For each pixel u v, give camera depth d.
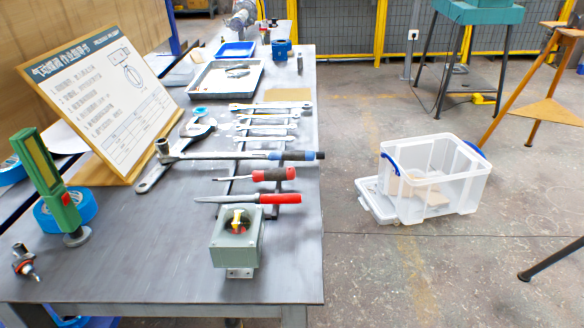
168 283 0.615
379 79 3.680
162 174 0.890
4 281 0.629
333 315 1.434
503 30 3.840
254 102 1.231
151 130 1.027
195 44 2.594
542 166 2.268
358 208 1.982
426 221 1.877
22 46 0.837
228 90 1.343
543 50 1.769
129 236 0.715
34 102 0.873
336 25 3.859
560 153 2.390
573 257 1.641
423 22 3.745
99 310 0.742
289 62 1.646
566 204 1.953
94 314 0.751
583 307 1.424
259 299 0.583
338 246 1.748
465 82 2.899
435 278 1.569
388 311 1.441
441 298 1.483
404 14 3.777
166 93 1.174
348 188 2.139
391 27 3.855
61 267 0.652
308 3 3.741
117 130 0.899
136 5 1.389
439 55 4.012
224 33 2.438
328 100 3.263
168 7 1.673
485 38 3.893
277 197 0.753
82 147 1.029
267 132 1.072
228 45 1.857
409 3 3.714
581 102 3.062
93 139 0.816
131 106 0.984
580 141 2.513
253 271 0.630
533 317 1.396
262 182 0.857
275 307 0.719
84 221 0.750
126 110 0.958
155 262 0.656
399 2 3.711
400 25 3.771
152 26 1.528
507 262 1.630
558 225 1.819
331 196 2.079
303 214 0.755
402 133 2.692
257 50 1.834
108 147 0.849
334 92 3.420
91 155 0.991
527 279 1.533
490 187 2.103
